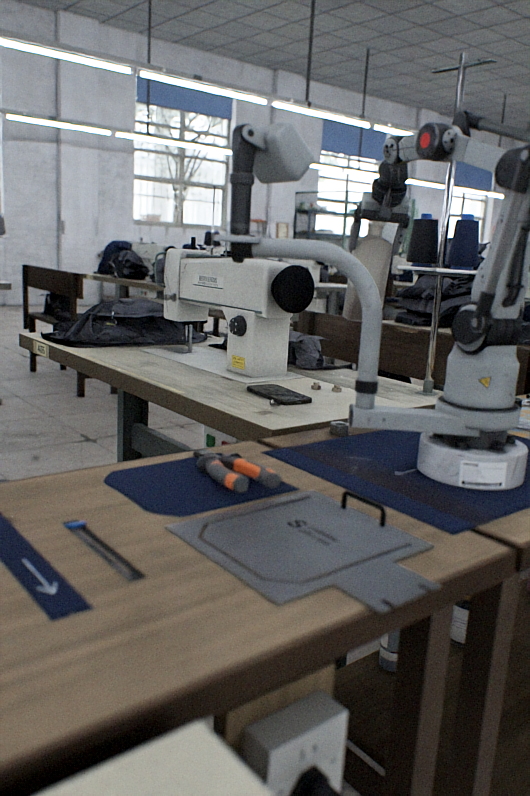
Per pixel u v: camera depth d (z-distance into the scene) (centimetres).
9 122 922.2
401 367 225.7
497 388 87.9
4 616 53.1
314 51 1052.7
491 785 98.3
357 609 57.2
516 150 79.0
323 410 127.3
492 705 83.1
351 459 98.1
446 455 89.1
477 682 82.6
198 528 71.1
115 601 56.3
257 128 87.7
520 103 1320.2
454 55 1031.0
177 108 1078.8
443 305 279.4
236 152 88.0
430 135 96.1
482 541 72.5
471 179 1581.8
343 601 58.4
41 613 53.9
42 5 913.2
